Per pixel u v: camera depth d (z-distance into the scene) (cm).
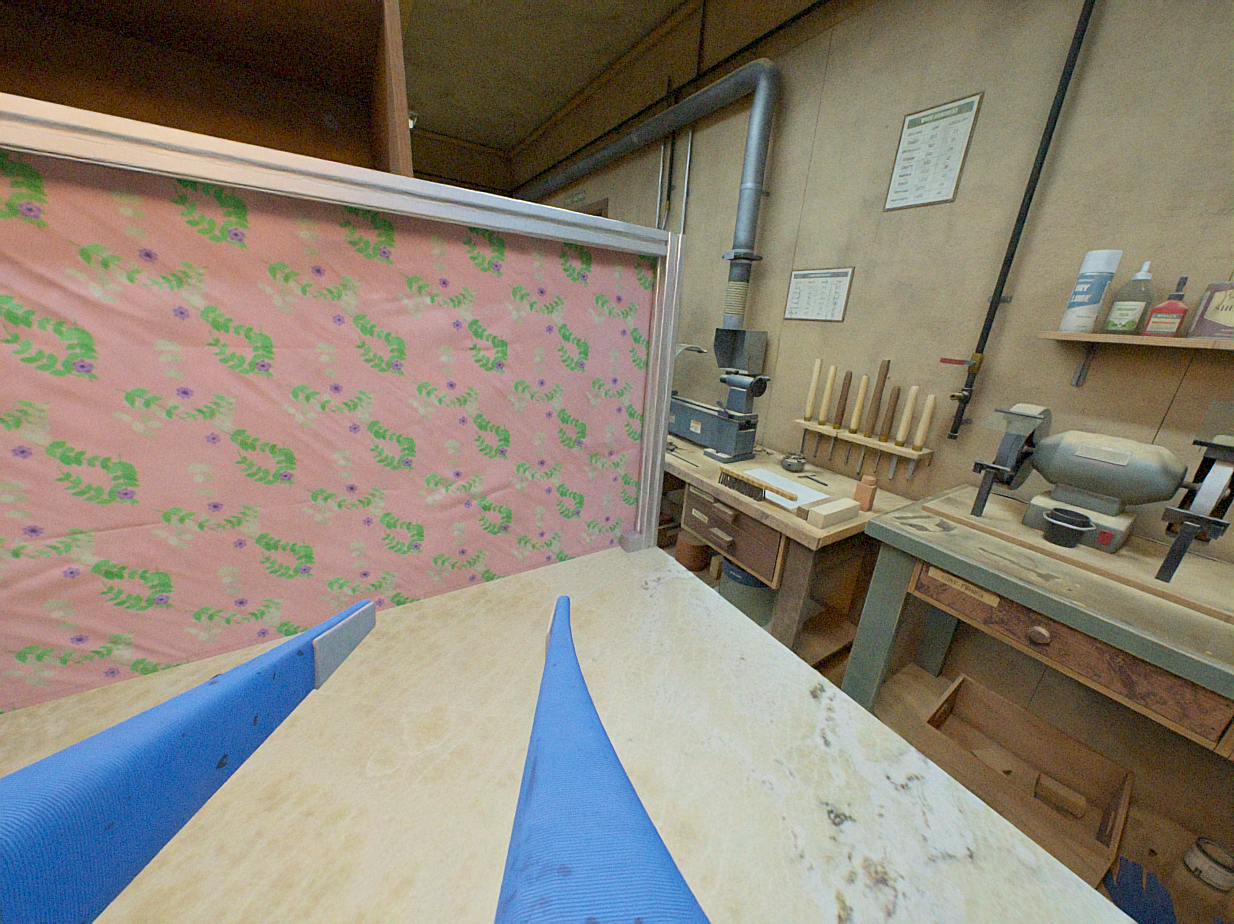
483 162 444.9
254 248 51.4
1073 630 82.8
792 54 178.9
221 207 48.9
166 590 56.5
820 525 130.5
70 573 51.1
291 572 63.8
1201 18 96.6
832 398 182.1
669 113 226.1
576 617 74.6
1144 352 109.2
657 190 262.2
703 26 216.9
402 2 234.9
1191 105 99.0
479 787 47.2
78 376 46.9
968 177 134.9
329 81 83.0
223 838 41.3
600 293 77.4
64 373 46.3
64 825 5.3
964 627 150.7
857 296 168.3
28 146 38.7
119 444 50.1
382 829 42.9
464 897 38.4
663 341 83.3
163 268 47.9
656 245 76.2
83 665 54.2
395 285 60.2
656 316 83.6
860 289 167.0
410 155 64.1
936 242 144.1
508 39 262.9
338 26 65.9
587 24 244.2
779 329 200.3
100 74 72.4
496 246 65.7
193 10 64.4
